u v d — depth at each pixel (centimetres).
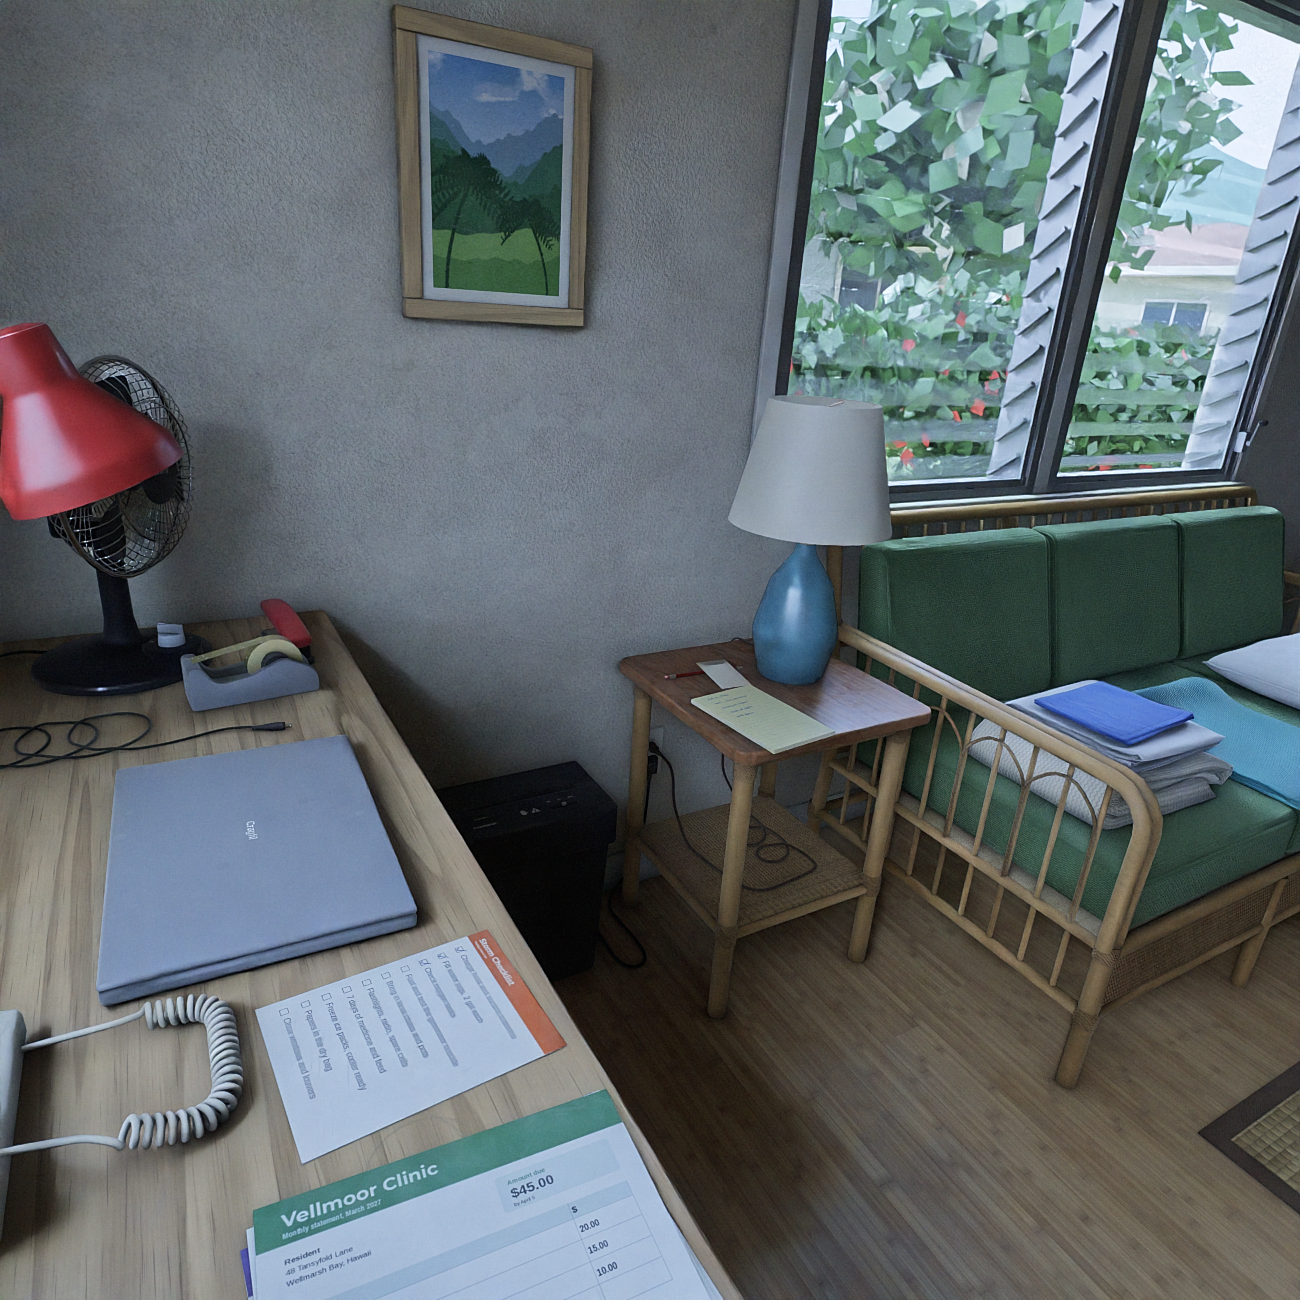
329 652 124.9
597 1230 48.9
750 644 180.8
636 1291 46.0
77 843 79.6
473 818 150.9
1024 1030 164.5
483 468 148.8
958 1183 134.1
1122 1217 130.6
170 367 121.5
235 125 115.6
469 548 152.6
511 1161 52.5
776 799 215.2
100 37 106.1
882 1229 126.6
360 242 127.7
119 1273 45.6
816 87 155.2
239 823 80.2
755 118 151.1
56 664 110.1
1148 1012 171.0
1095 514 227.3
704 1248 48.7
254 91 115.4
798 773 215.9
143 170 112.5
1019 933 191.0
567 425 153.7
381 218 128.0
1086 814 153.5
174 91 111.3
